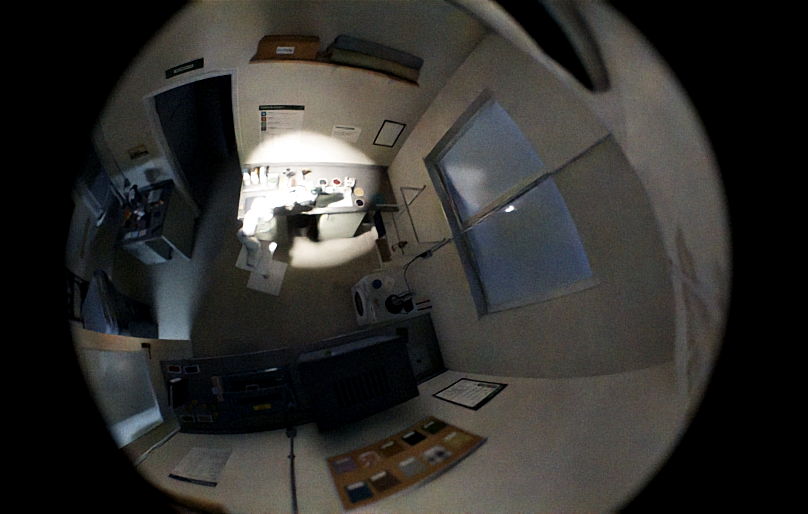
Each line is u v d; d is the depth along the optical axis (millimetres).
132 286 1138
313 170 2081
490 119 1304
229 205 2281
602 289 729
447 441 775
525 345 1187
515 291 1387
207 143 1857
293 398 1237
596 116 544
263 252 1703
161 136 733
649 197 405
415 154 2029
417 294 2330
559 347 958
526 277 1297
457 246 1694
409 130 1990
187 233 1733
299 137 1658
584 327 820
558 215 1030
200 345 1593
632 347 524
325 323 2461
